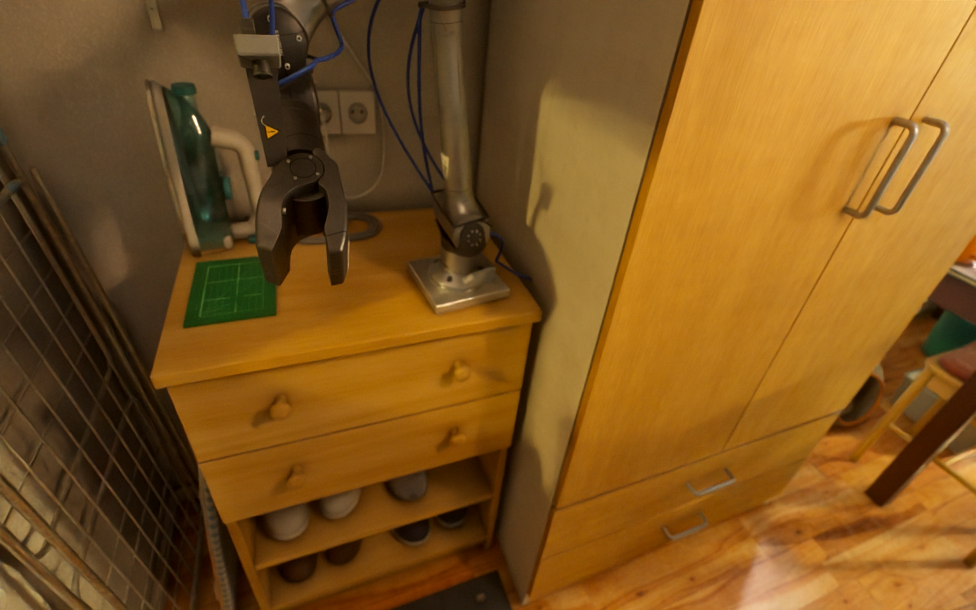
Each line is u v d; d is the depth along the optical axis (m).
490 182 1.029
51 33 0.722
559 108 0.723
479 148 1.086
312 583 1.125
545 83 0.752
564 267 0.772
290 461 0.811
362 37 0.876
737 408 0.988
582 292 0.730
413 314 0.778
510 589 1.226
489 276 0.837
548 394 0.892
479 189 1.099
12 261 0.756
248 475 0.792
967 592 1.350
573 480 0.889
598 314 0.695
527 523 1.086
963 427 1.337
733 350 0.847
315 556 1.157
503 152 0.943
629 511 1.079
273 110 0.467
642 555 1.334
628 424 0.850
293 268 0.847
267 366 0.674
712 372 0.862
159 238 0.935
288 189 0.478
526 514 1.085
